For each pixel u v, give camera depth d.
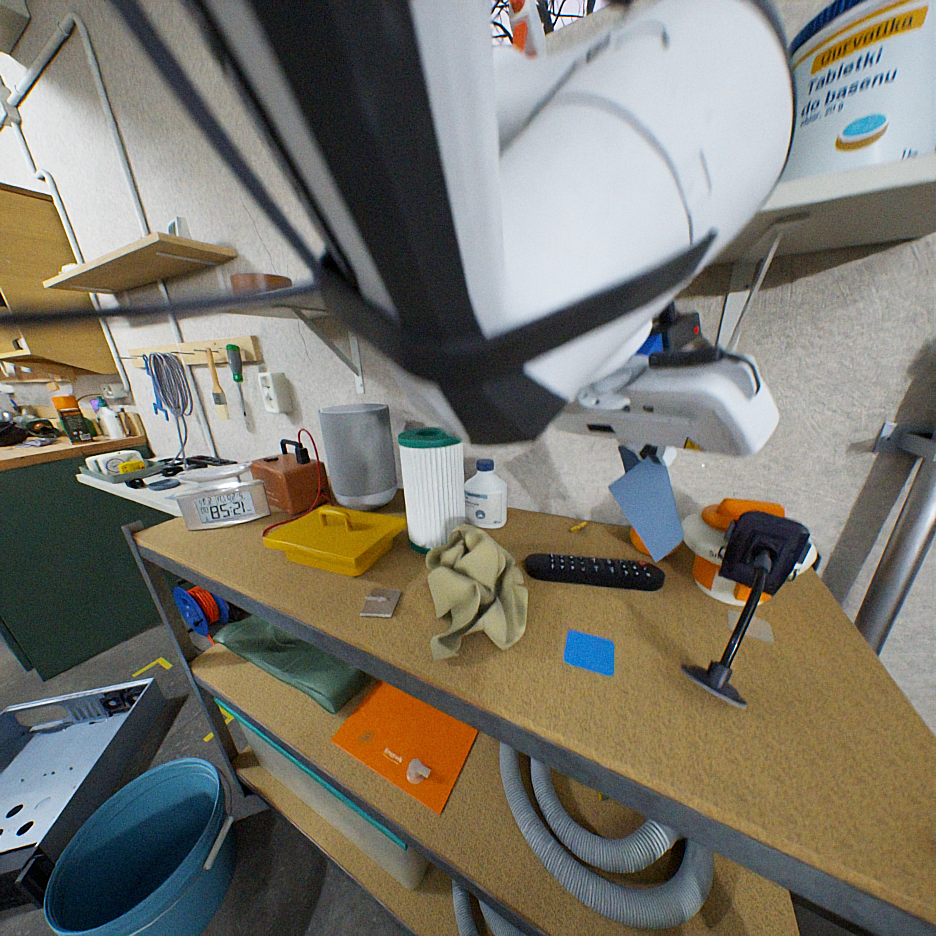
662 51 0.105
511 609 0.407
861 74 0.272
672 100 0.104
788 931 0.405
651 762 0.269
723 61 0.102
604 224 0.111
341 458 0.679
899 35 0.257
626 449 0.372
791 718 0.296
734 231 0.134
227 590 0.530
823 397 0.460
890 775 0.255
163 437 1.456
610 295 0.109
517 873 0.460
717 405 0.217
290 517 0.729
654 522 0.361
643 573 0.464
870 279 0.408
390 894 0.698
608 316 0.118
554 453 0.664
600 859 0.448
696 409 0.231
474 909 0.674
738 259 0.433
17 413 2.044
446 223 0.069
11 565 1.242
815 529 0.511
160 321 1.169
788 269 0.437
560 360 0.126
